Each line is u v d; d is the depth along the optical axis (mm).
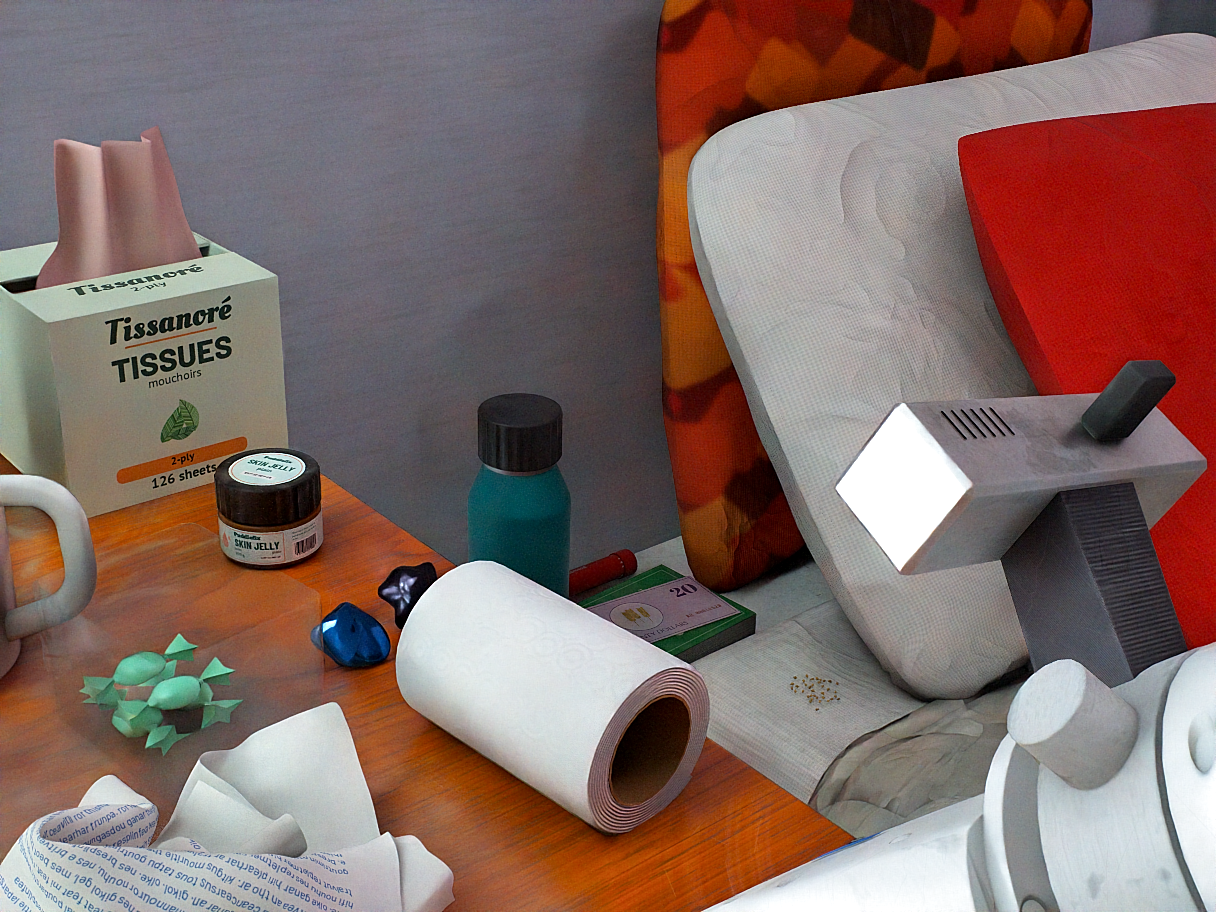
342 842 518
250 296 748
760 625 1273
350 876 464
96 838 448
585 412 1281
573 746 510
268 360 767
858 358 1035
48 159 916
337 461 1133
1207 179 1054
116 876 427
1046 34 1341
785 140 1066
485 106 1108
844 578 1044
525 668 530
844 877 312
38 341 702
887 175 1085
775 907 323
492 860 520
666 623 1227
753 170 1054
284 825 476
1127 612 305
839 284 1042
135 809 463
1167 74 1279
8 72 884
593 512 1329
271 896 438
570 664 524
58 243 739
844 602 1054
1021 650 1046
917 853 302
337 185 1051
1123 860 273
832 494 1039
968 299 1080
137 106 940
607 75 1171
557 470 1064
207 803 508
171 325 726
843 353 1033
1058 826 285
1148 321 988
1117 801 276
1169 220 1021
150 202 744
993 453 297
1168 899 266
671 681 525
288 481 684
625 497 1349
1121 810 275
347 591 678
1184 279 1004
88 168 728
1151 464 327
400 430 1161
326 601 670
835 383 1033
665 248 1200
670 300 1215
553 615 546
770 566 1331
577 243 1210
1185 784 266
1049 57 1351
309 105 1016
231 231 1011
